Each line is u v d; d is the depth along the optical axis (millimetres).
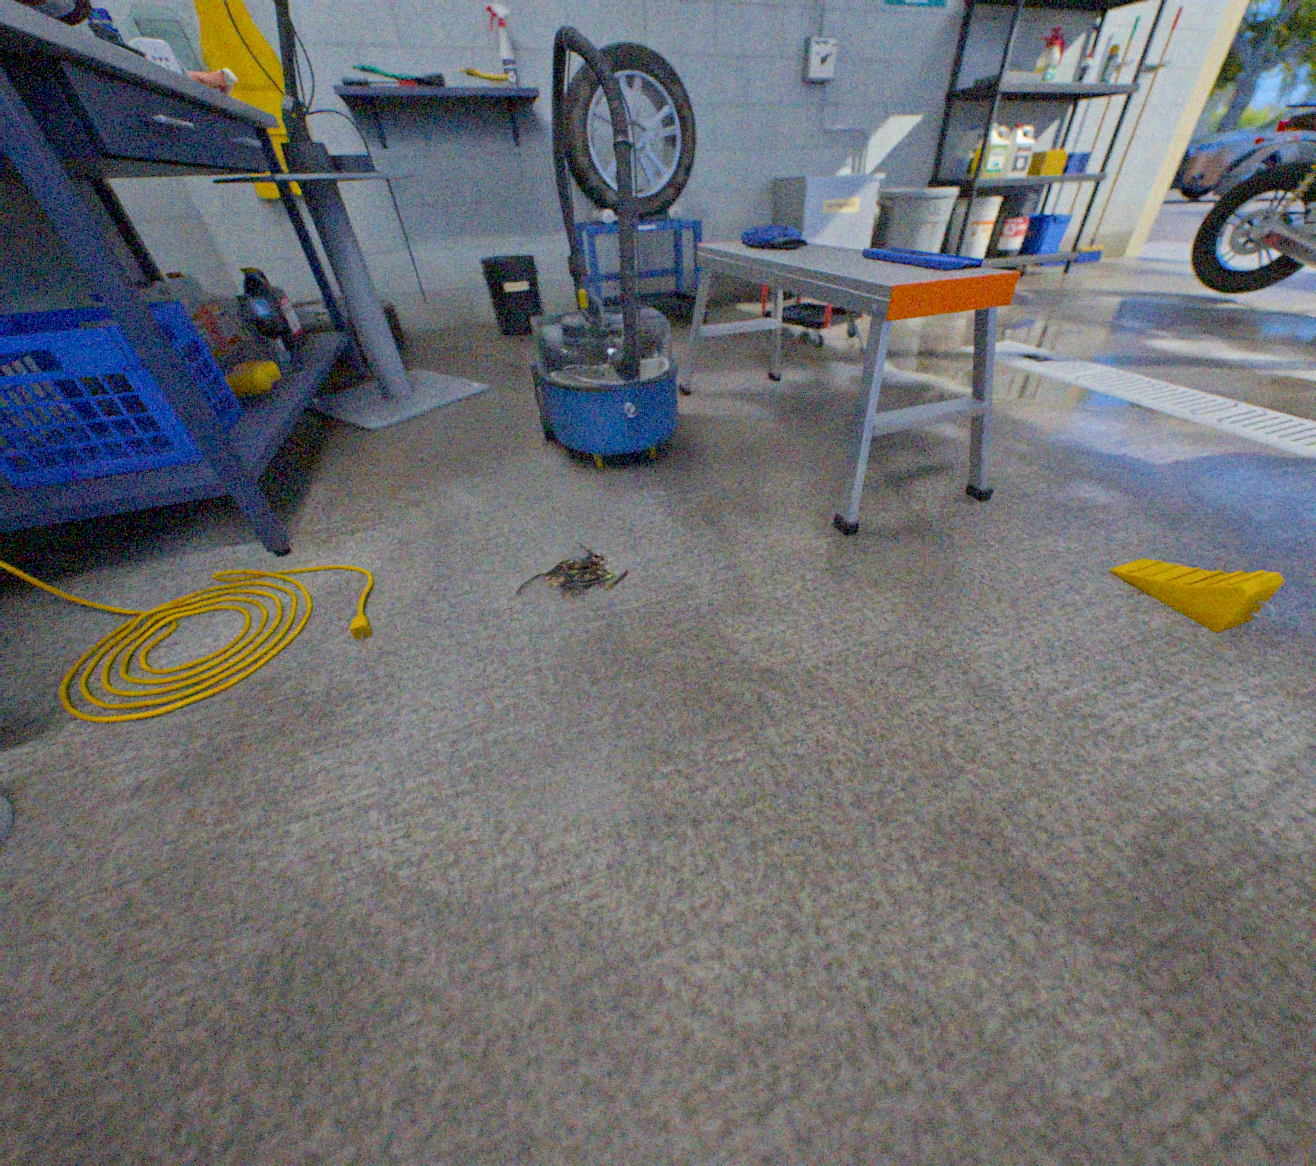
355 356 2272
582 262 1555
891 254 1195
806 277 1196
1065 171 3651
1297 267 2802
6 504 1020
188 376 978
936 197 3194
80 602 1012
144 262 1886
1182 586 942
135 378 1039
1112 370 2074
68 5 838
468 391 2100
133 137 993
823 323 2420
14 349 956
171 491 1049
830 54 2985
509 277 2742
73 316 1177
